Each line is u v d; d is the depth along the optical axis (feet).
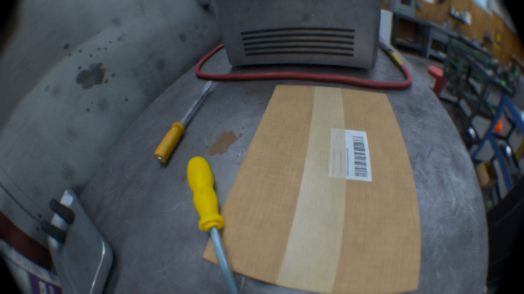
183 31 1.506
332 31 0.895
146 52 1.163
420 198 0.413
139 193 0.666
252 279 0.389
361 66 0.988
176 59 1.519
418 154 0.530
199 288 0.378
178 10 1.348
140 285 0.370
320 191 0.529
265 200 0.546
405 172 0.485
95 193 0.705
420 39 7.663
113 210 0.611
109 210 0.613
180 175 0.704
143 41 1.100
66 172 0.620
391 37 8.624
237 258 0.427
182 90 1.330
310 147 0.663
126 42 0.949
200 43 1.807
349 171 0.554
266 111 0.871
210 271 0.417
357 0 0.682
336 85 0.970
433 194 0.399
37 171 0.391
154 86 1.333
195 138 0.857
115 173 0.791
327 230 0.437
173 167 0.744
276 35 1.037
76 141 0.705
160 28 1.224
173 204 0.606
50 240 0.358
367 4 0.673
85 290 0.262
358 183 0.514
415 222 0.356
